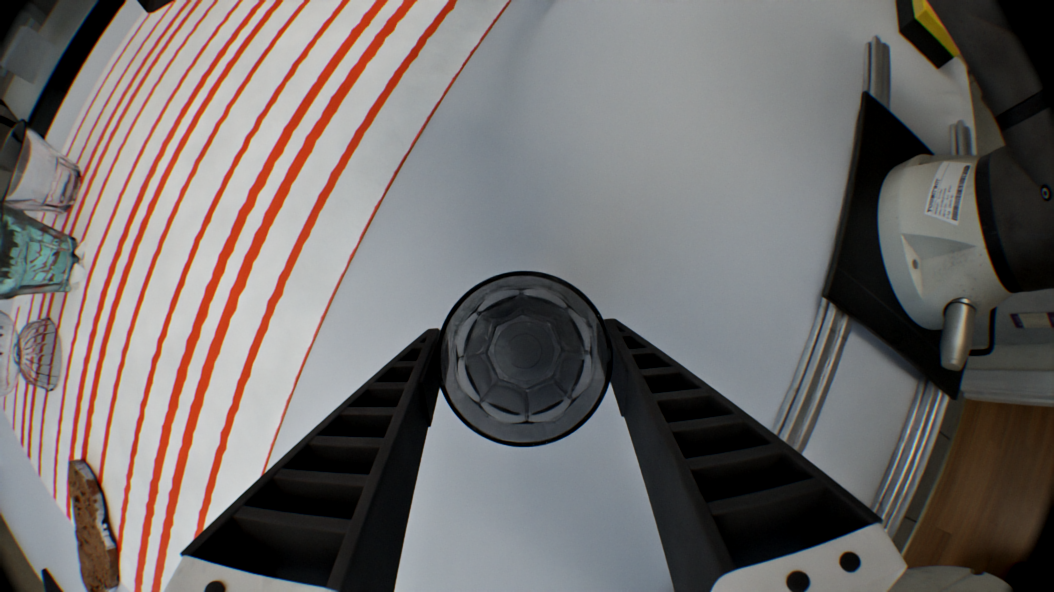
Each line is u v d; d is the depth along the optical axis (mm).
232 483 243
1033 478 893
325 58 264
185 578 53
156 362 251
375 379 126
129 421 248
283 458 90
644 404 107
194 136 264
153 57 275
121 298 256
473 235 251
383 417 109
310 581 79
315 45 266
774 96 254
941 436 967
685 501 74
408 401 114
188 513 241
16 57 747
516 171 254
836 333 224
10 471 249
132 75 275
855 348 239
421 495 241
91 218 263
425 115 257
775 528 72
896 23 260
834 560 51
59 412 251
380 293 250
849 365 238
